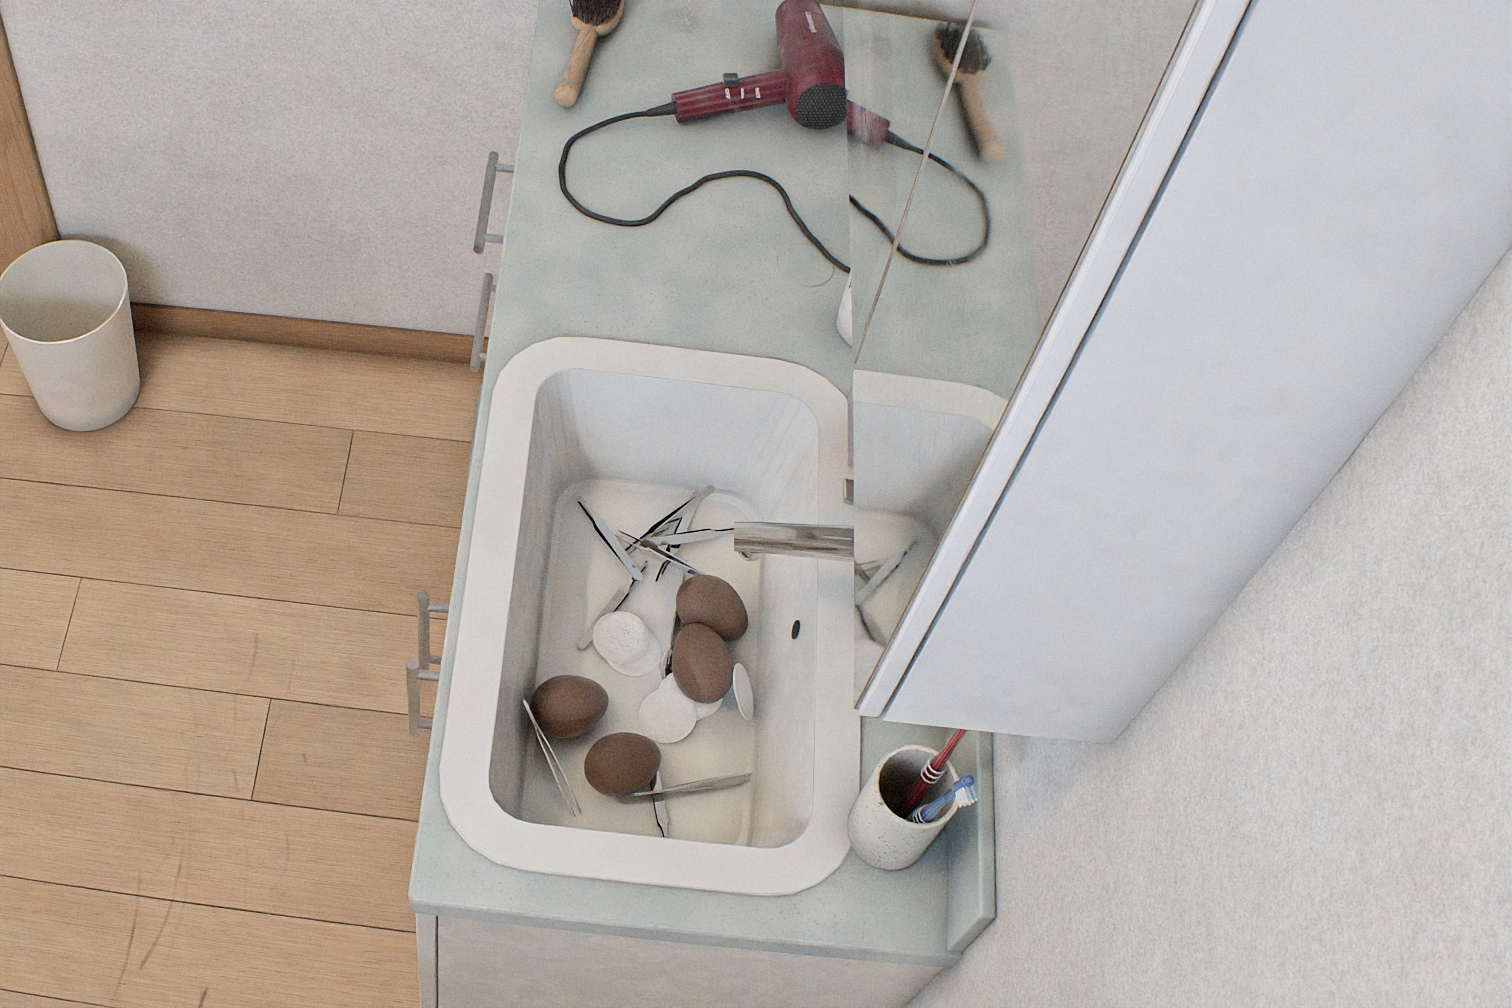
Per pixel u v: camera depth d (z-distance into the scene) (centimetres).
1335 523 72.8
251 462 250.1
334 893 216.1
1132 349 67.5
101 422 250.6
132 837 218.8
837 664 141.5
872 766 137.2
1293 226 59.6
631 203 168.5
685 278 163.5
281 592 238.8
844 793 135.4
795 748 142.0
